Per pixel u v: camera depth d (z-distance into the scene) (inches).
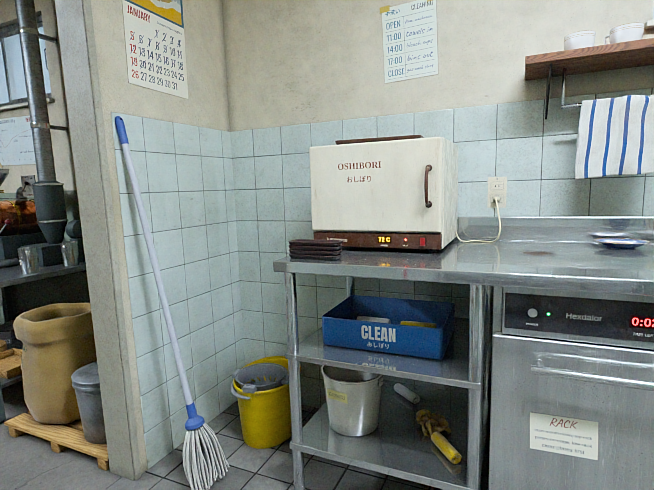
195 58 71.21
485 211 63.11
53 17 95.67
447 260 47.65
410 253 53.29
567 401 41.17
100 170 55.62
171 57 66.27
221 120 77.86
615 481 40.43
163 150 65.29
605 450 40.40
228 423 76.86
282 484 60.49
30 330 68.76
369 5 65.96
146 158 62.41
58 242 97.00
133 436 61.45
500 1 58.45
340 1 67.77
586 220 57.03
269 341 83.37
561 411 41.53
